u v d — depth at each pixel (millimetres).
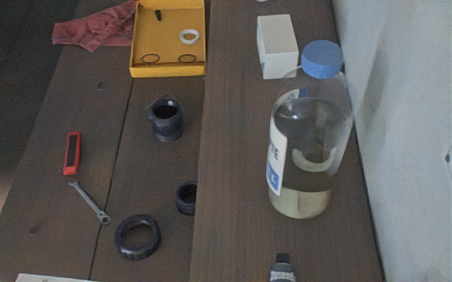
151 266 976
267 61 753
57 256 996
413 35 488
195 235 606
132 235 1021
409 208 492
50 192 1095
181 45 1402
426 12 457
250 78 783
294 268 555
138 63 1347
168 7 1511
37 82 2545
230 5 908
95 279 963
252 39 844
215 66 803
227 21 878
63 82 1318
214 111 738
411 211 486
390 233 552
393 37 550
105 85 1308
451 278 400
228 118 729
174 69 1303
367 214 620
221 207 630
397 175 528
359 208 626
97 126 1216
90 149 1169
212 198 639
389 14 567
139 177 1114
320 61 453
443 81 415
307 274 571
